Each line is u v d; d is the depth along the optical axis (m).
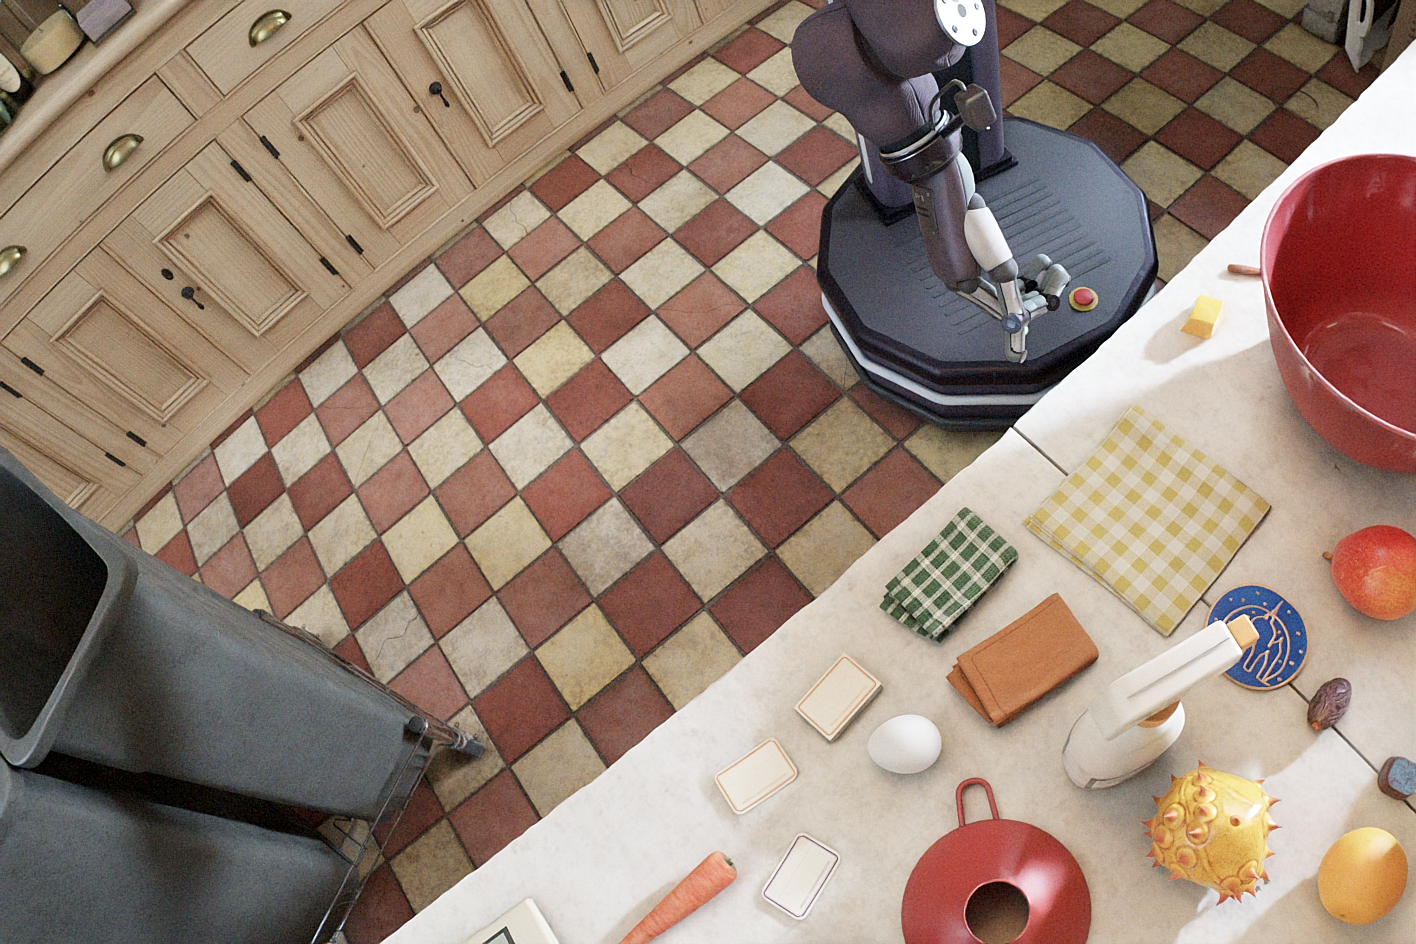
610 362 1.950
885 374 1.538
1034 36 2.046
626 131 2.293
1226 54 1.855
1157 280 1.652
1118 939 0.570
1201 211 1.690
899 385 1.570
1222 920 0.551
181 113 1.663
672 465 1.787
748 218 2.029
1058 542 0.712
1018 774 0.646
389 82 1.911
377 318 2.250
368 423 2.091
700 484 1.749
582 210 2.199
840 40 0.572
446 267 2.256
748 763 0.711
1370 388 0.678
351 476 2.032
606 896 0.693
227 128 1.749
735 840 0.687
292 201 1.961
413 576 1.852
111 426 2.021
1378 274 0.686
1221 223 1.664
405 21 1.833
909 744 0.640
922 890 0.613
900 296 1.501
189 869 1.088
